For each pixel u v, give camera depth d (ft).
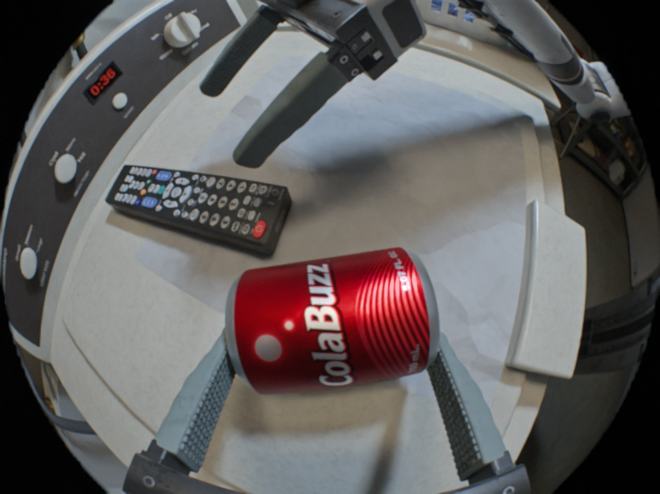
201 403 0.246
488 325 0.497
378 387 0.473
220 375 0.310
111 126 0.717
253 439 0.441
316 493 0.386
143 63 0.711
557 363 0.395
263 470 0.411
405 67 0.833
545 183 0.683
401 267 0.346
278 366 0.310
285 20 0.452
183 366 0.501
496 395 0.438
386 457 0.414
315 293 0.332
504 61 0.997
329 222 0.605
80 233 0.723
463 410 0.242
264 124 0.379
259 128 0.384
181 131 0.774
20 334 0.314
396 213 0.604
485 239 0.568
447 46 1.018
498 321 0.497
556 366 0.393
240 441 0.438
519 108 0.826
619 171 3.133
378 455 0.417
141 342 0.522
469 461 0.189
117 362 0.501
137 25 0.544
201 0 0.749
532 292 0.465
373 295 0.323
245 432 0.447
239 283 0.360
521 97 0.860
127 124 0.788
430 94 0.763
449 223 0.588
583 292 0.444
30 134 0.292
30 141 0.300
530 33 0.342
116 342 0.521
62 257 0.641
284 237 0.598
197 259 0.592
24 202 0.376
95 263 0.612
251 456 0.425
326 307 0.320
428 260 0.559
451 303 0.522
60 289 0.642
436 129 0.698
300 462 0.419
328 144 0.690
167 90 0.902
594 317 1.090
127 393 0.470
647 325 0.351
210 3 0.809
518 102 0.843
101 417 0.474
